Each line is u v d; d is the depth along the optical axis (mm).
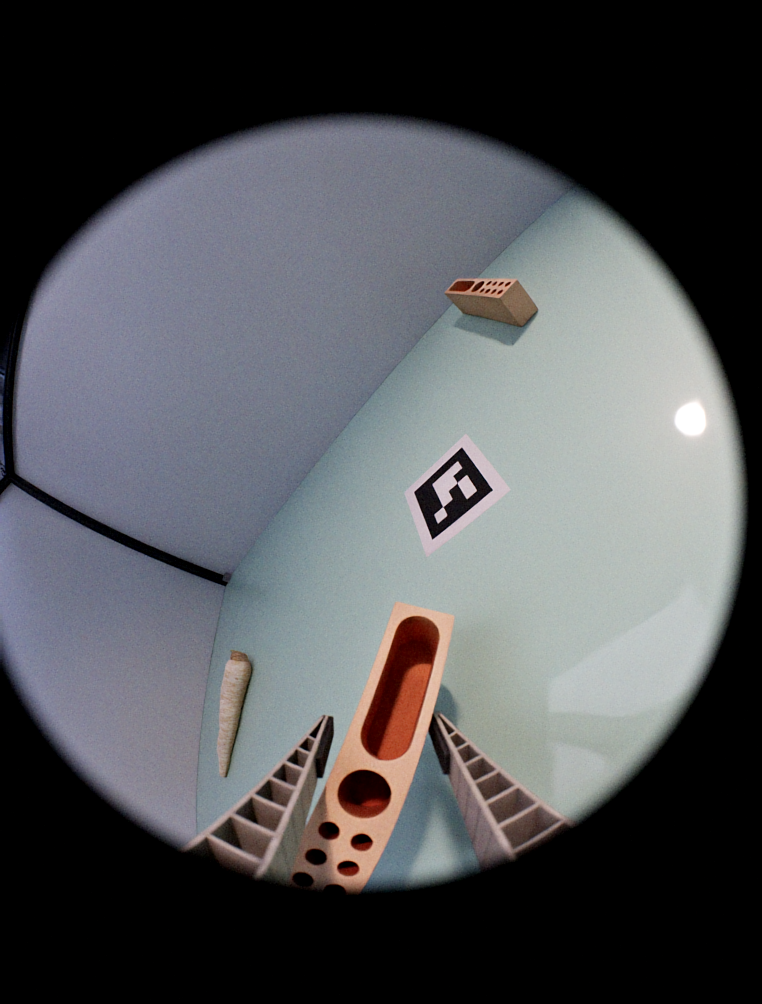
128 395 409
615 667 89
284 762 69
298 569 400
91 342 334
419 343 411
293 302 364
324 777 184
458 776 63
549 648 120
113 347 351
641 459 114
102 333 331
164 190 214
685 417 95
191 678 523
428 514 238
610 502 123
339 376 445
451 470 238
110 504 547
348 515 351
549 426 174
